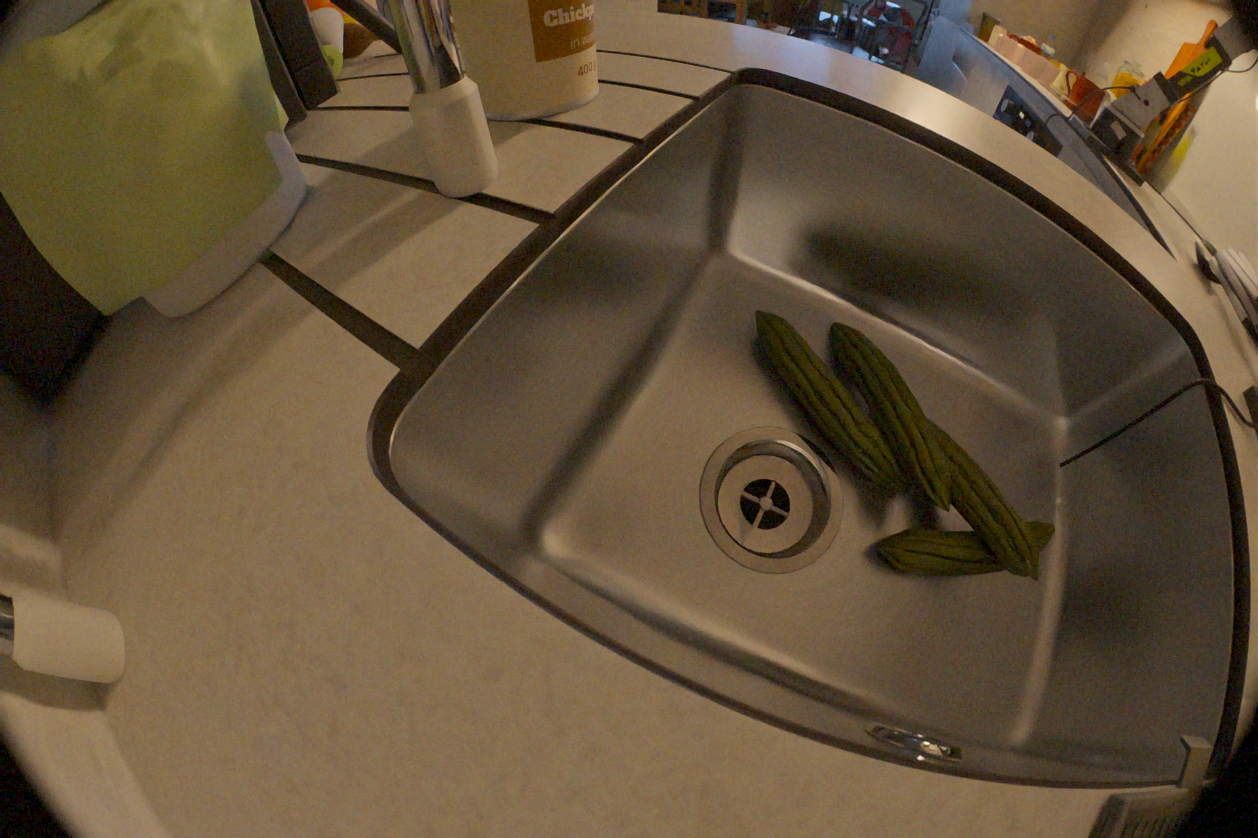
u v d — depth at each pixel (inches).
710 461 11.46
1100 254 6.26
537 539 9.90
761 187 12.35
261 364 4.20
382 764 2.09
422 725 2.33
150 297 4.11
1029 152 8.25
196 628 2.42
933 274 10.89
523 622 2.84
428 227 5.33
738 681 4.91
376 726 2.27
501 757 2.24
